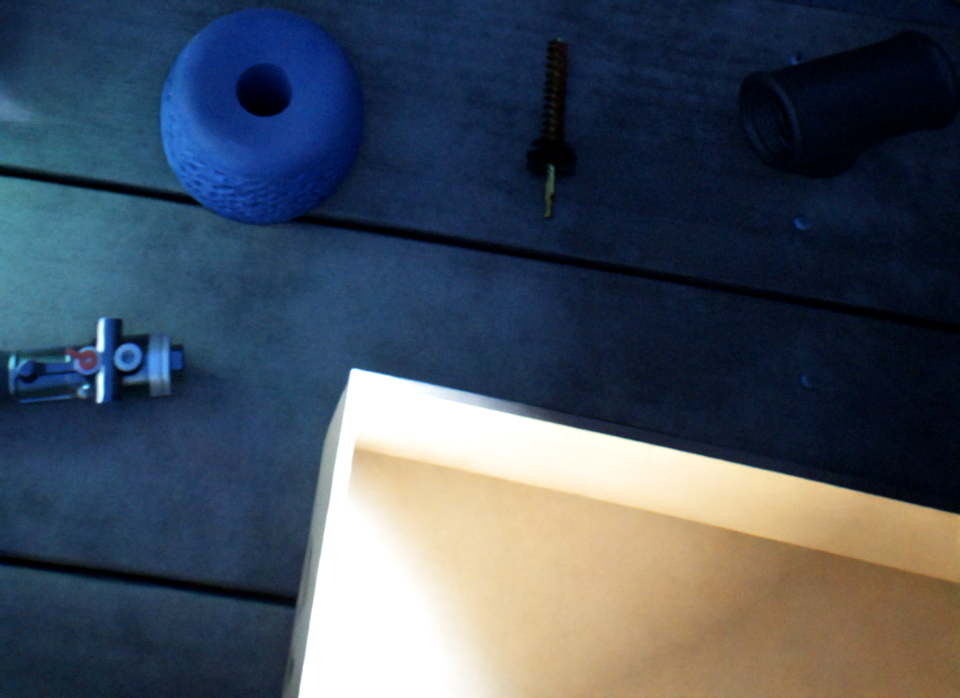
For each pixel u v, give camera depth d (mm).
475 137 602
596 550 526
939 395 570
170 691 497
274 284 564
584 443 448
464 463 521
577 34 630
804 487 442
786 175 607
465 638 509
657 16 638
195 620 507
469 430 464
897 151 617
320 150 522
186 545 518
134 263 563
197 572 514
